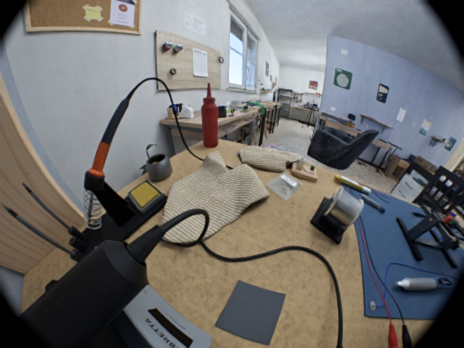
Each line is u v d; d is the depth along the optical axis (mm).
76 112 272
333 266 86
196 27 626
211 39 838
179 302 68
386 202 139
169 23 440
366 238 96
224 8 685
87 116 336
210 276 99
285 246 124
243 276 100
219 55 1021
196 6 474
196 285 88
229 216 170
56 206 65
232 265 112
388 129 1151
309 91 4180
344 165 746
